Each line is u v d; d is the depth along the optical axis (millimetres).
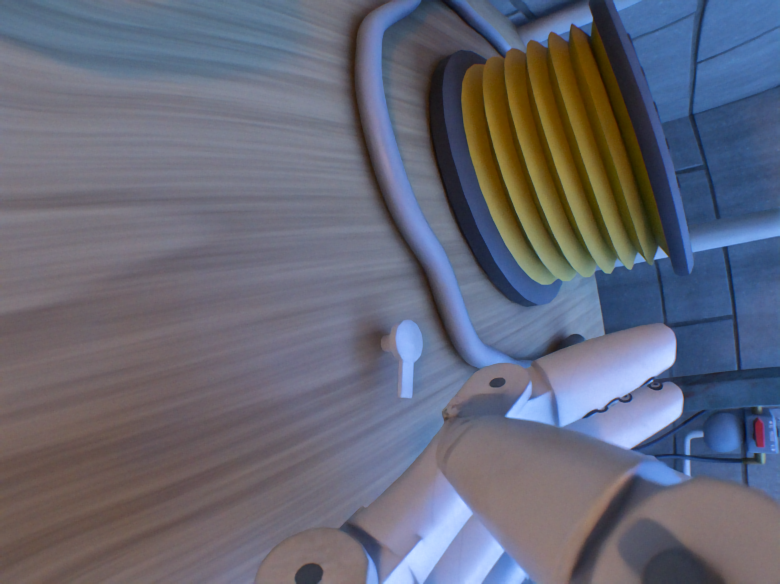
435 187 219
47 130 85
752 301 833
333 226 160
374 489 154
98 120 96
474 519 71
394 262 184
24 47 82
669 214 167
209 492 107
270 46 147
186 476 103
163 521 95
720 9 425
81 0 93
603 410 83
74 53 91
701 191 881
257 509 117
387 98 200
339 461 144
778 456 825
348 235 165
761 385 398
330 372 148
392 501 57
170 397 104
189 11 120
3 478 70
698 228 350
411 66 223
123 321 98
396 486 60
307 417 137
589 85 174
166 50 113
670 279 976
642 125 154
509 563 79
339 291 157
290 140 149
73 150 90
